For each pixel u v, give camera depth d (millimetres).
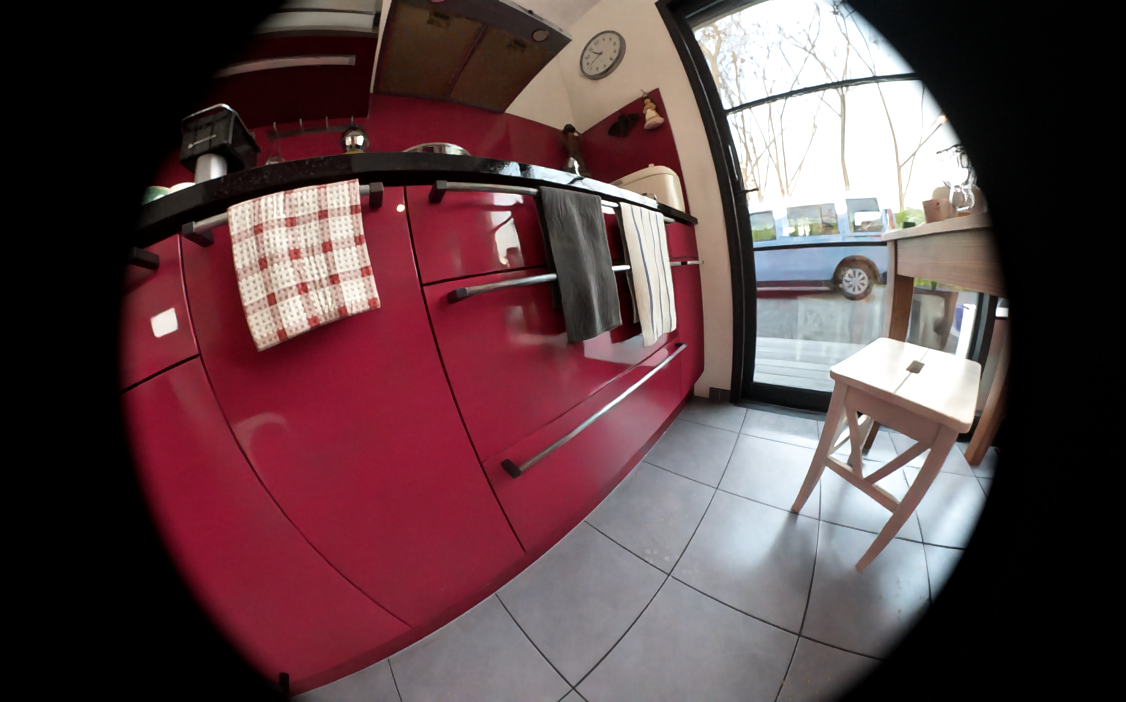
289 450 172
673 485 694
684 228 841
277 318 139
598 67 845
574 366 476
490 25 363
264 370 155
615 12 613
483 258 330
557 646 304
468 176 289
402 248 253
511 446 392
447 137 705
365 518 229
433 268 284
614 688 206
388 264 245
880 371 269
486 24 355
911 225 239
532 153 975
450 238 294
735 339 950
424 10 246
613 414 584
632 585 419
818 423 698
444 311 301
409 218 253
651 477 754
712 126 678
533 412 416
